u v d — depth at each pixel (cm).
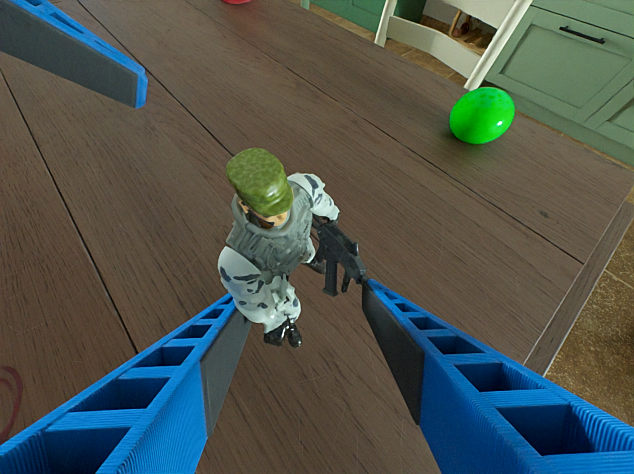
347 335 20.3
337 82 38.5
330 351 19.7
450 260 23.8
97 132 32.2
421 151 31.1
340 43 44.7
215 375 5.3
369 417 17.7
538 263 23.7
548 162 30.4
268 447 16.8
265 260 6.0
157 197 27.1
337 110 35.1
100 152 30.4
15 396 18.1
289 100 36.1
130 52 42.4
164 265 23.2
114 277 22.6
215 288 22.2
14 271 22.8
